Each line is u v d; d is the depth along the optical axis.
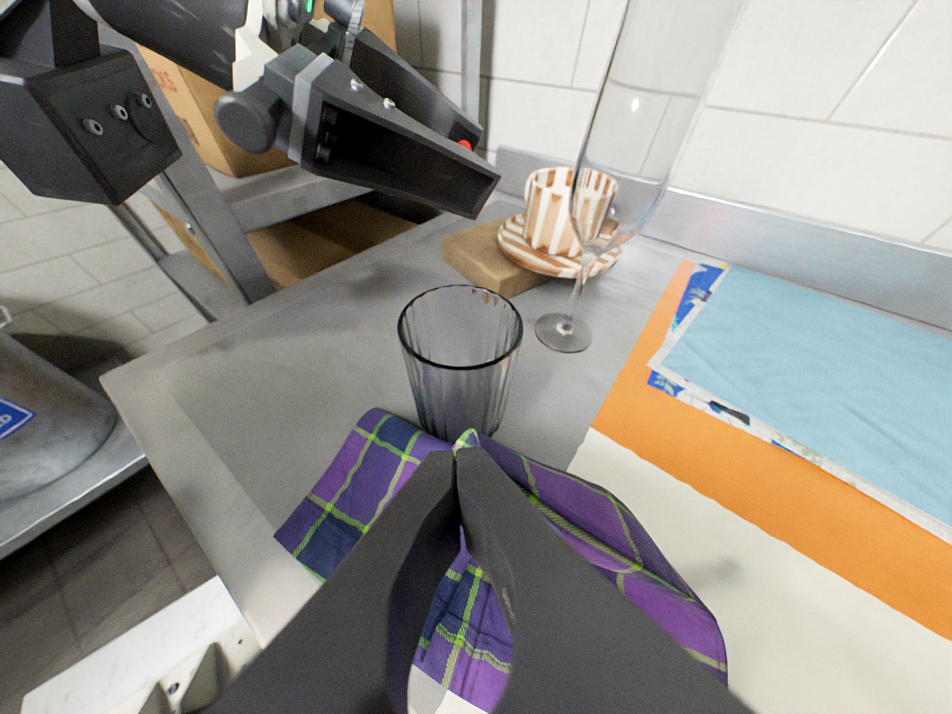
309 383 0.243
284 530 0.171
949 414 0.241
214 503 0.182
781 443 0.219
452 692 0.132
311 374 0.249
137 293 0.946
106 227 0.832
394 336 0.283
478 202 0.154
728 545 0.176
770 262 0.377
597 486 0.147
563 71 0.420
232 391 0.235
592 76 0.404
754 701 0.135
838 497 0.197
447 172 0.141
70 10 0.111
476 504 0.080
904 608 0.159
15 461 0.625
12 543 0.622
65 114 0.116
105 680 0.378
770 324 0.310
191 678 0.344
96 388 0.868
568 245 0.304
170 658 0.393
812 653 0.146
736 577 0.166
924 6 0.250
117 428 0.788
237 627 0.408
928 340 0.302
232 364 0.253
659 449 0.215
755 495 0.196
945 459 0.214
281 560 0.164
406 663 0.064
